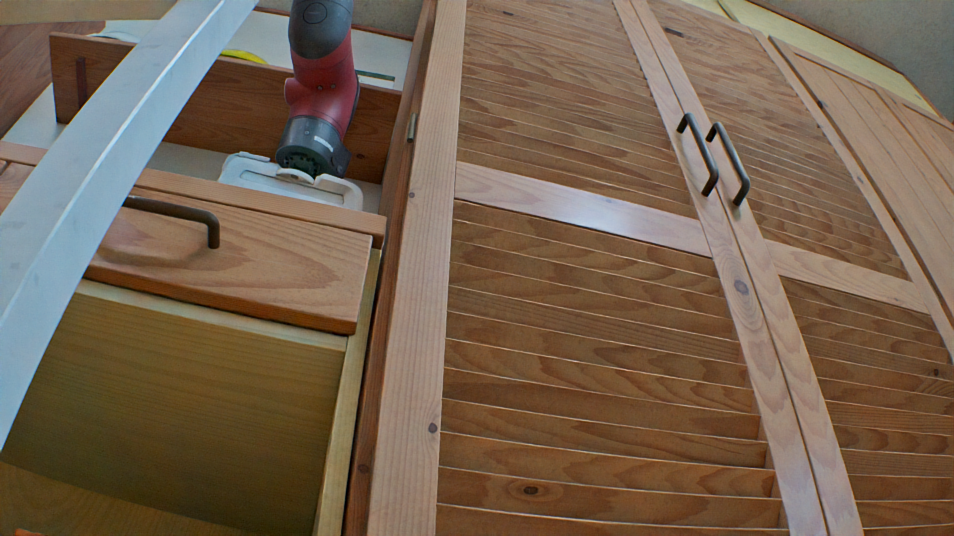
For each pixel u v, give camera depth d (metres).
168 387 0.664
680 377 0.657
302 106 0.896
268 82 1.420
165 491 0.847
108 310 0.581
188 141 1.525
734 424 0.621
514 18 1.166
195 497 0.852
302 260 0.646
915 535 0.567
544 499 0.515
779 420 0.630
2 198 0.585
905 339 0.801
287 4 2.123
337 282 0.639
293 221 0.681
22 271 0.236
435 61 0.953
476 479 0.507
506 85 0.957
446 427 0.547
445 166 0.775
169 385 0.662
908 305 0.867
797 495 0.566
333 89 0.896
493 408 0.556
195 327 0.594
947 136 1.644
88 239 0.290
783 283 0.810
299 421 0.697
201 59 0.415
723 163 0.980
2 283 0.229
